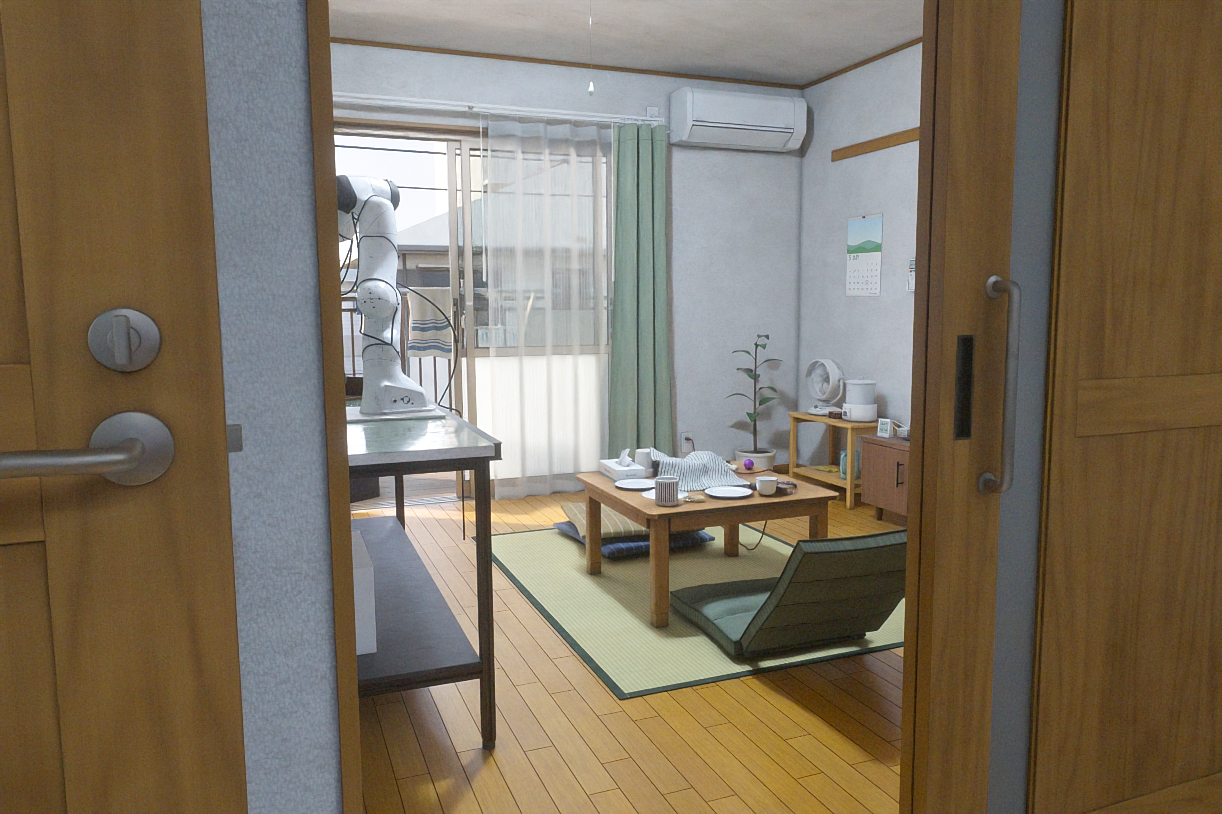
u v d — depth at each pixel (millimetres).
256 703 956
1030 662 1438
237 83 888
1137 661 1524
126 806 630
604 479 3397
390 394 2585
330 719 988
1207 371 1516
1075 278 1373
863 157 4845
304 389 942
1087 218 1374
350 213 2687
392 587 2660
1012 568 1402
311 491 956
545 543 3970
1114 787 1535
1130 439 1462
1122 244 1409
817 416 4897
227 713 651
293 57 905
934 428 1308
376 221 2533
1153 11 1382
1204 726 1612
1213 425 1533
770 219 5356
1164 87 1408
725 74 5057
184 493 624
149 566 620
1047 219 1355
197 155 607
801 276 5456
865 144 4810
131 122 589
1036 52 1313
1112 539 1470
